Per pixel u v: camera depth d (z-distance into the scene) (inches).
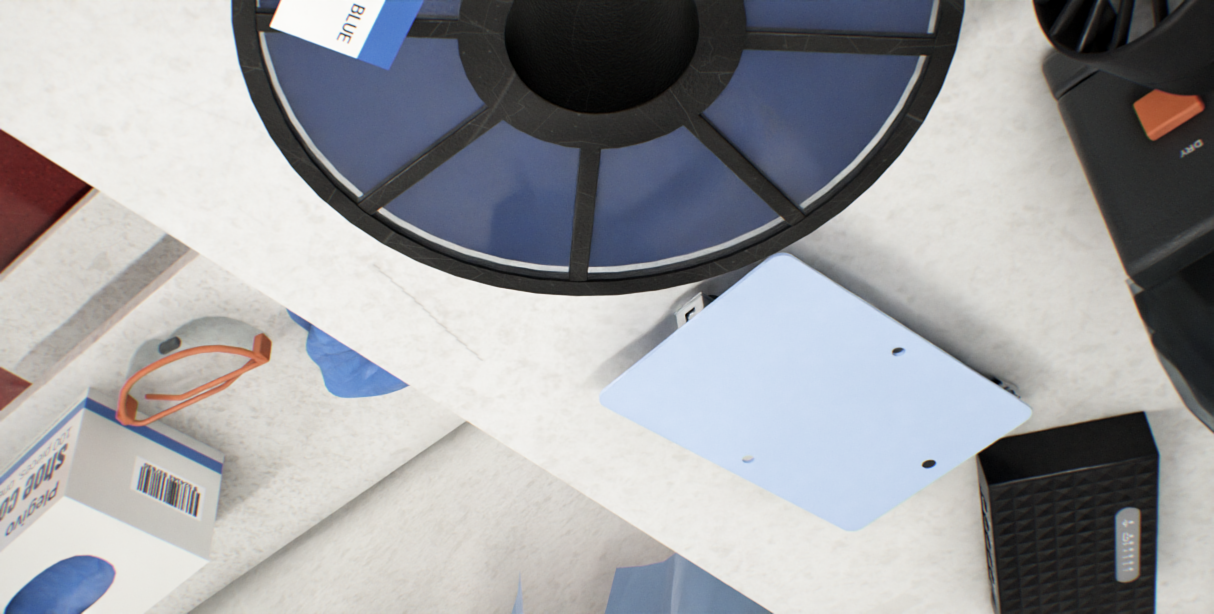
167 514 54.20
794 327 23.28
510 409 25.54
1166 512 28.54
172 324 52.95
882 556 28.97
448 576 53.79
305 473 58.76
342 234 22.69
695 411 24.47
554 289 20.07
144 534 53.15
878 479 26.14
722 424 24.75
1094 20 15.29
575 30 19.25
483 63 17.57
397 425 57.18
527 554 51.37
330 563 59.44
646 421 24.54
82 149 21.34
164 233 62.89
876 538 28.57
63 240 62.83
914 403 24.79
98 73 20.49
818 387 24.31
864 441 25.38
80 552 53.70
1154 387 26.10
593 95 18.40
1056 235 23.54
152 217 22.26
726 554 28.64
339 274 23.23
